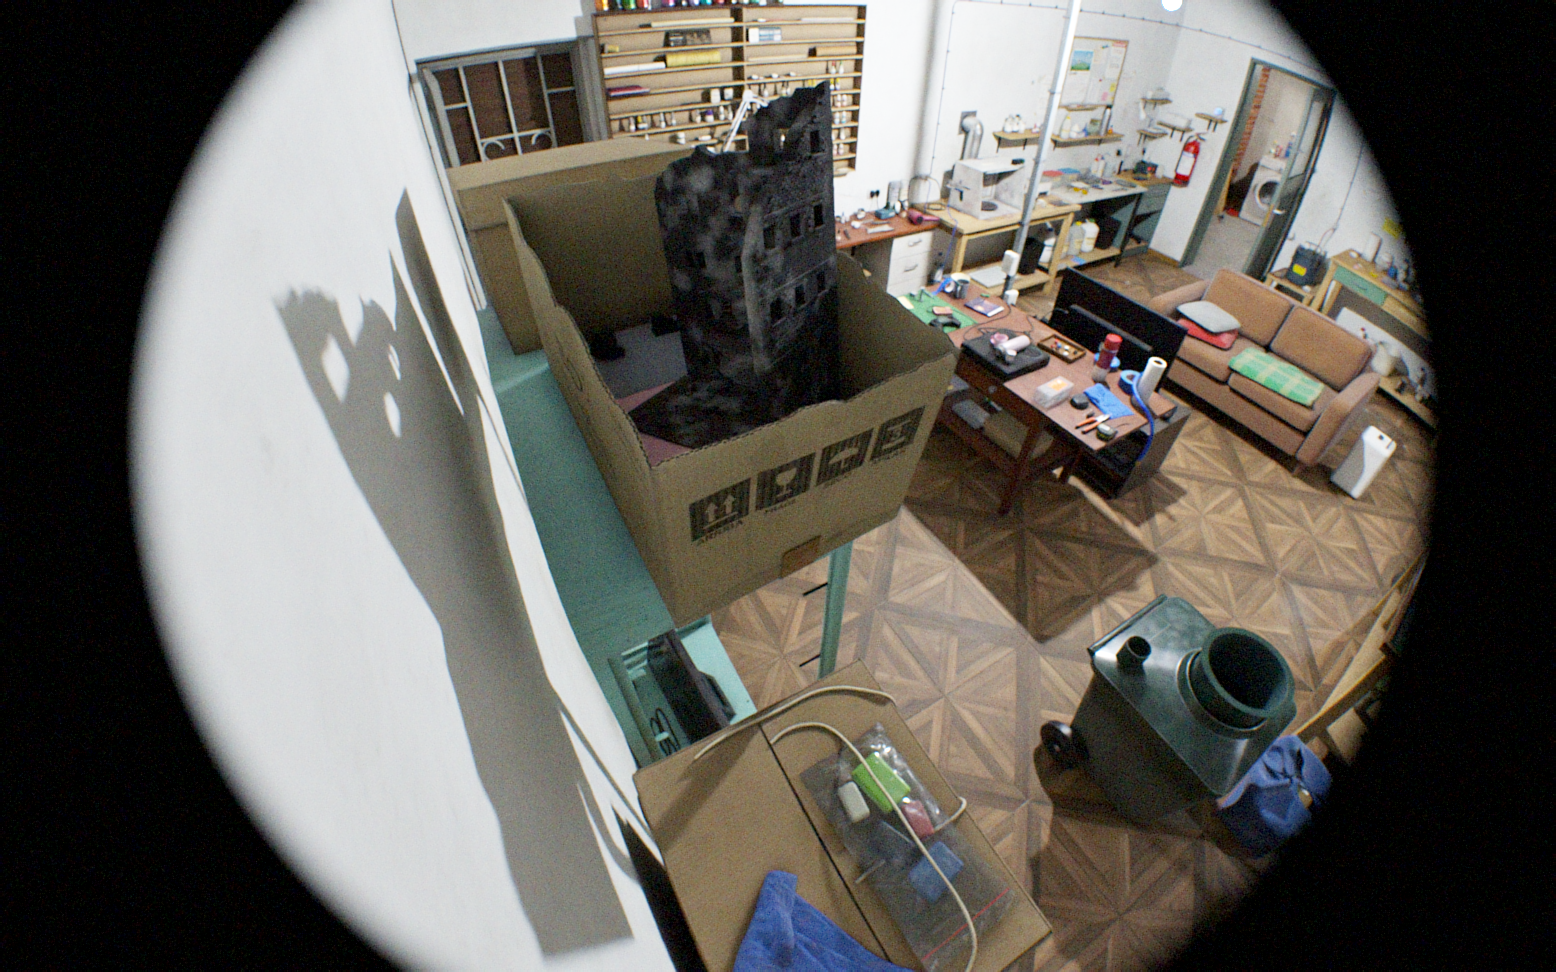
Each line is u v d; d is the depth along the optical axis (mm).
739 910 658
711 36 2882
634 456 449
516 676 502
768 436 455
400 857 166
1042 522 2912
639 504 512
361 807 158
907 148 3931
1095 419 2362
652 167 882
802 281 538
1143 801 1707
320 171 374
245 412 177
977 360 2689
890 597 2575
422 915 159
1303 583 2573
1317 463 3245
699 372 773
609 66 2736
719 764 800
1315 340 3153
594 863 478
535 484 732
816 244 543
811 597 2574
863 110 3590
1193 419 3568
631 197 759
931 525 2897
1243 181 7026
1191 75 4616
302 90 358
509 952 209
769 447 467
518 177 791
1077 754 1888
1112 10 4033
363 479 287
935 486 3106
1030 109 4255
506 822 296
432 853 191
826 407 473
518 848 295
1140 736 1652
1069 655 2347
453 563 429
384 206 654
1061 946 1552
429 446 495
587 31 2592
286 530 183
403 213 833
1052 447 2997
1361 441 2867
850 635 2432
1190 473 3184
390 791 183
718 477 457
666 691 2034
